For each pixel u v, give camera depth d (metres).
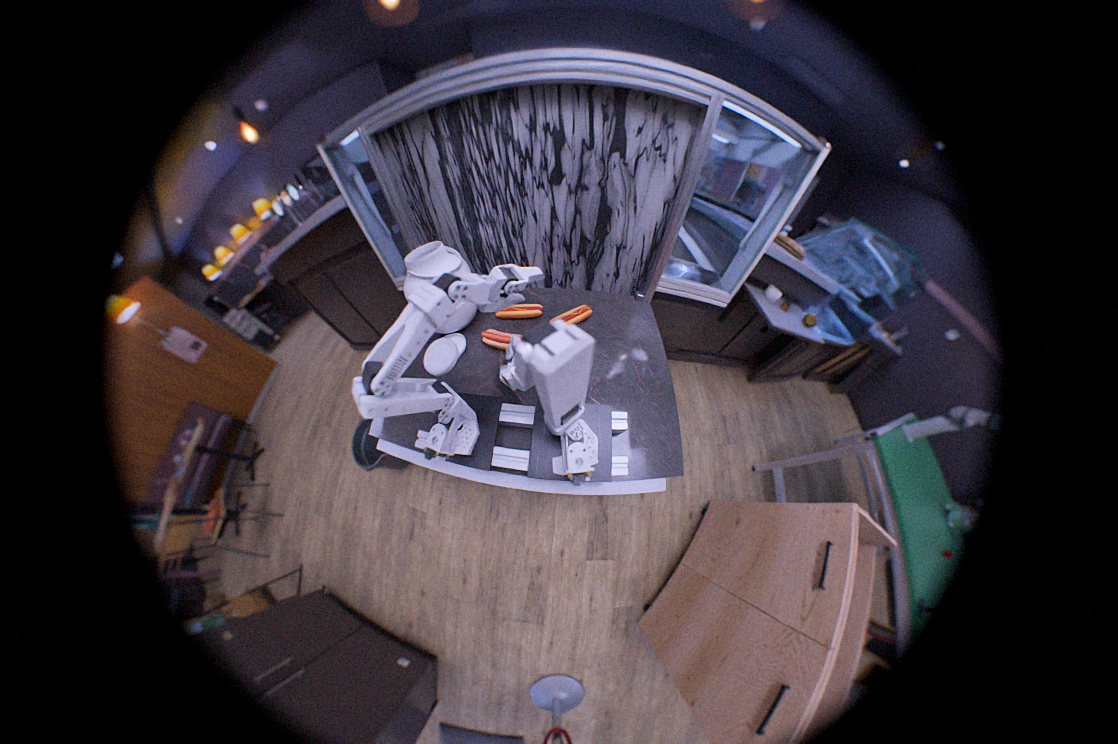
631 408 0.433
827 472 0.665
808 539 0.178
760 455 0.894
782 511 0.320
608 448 0.346
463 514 0.833
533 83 0.135
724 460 0.924
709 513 0.675
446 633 0.416
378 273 0.714
